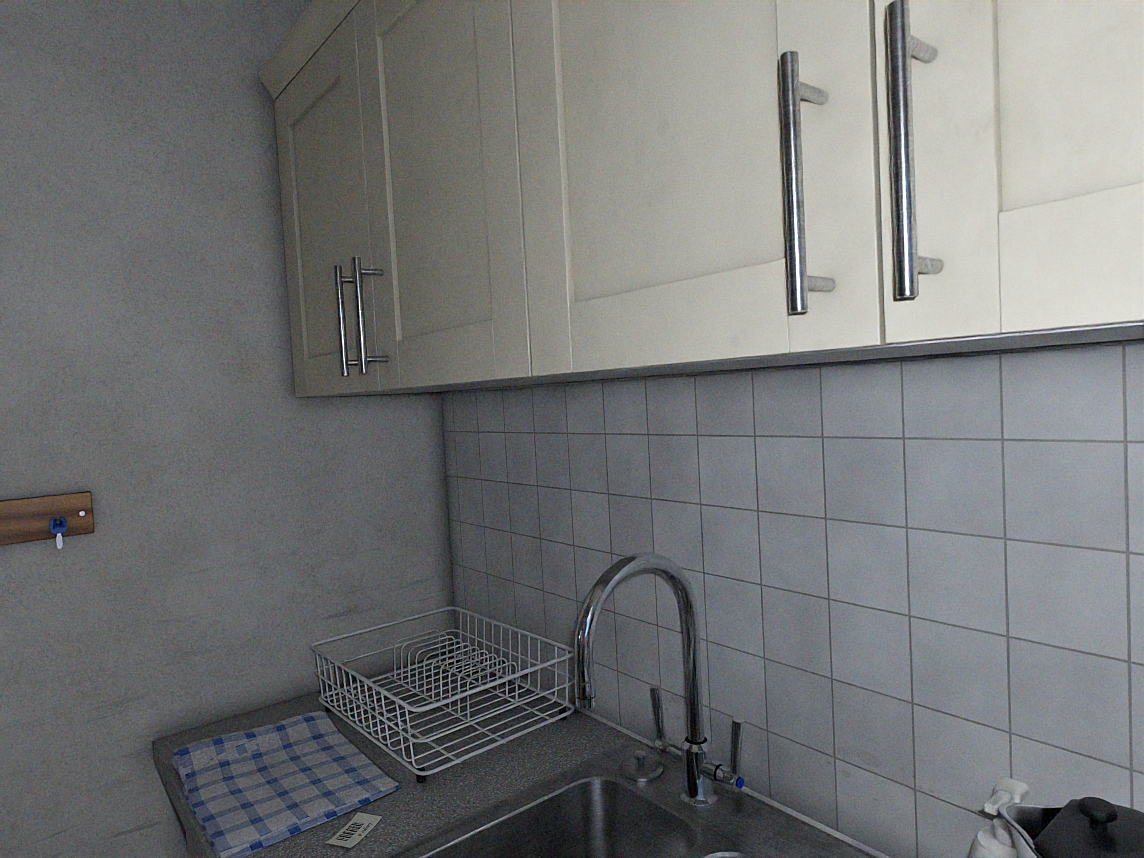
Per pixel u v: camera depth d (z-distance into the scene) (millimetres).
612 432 1177
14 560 1156
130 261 1254
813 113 504
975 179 425
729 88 567
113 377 1239
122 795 1249
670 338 625
